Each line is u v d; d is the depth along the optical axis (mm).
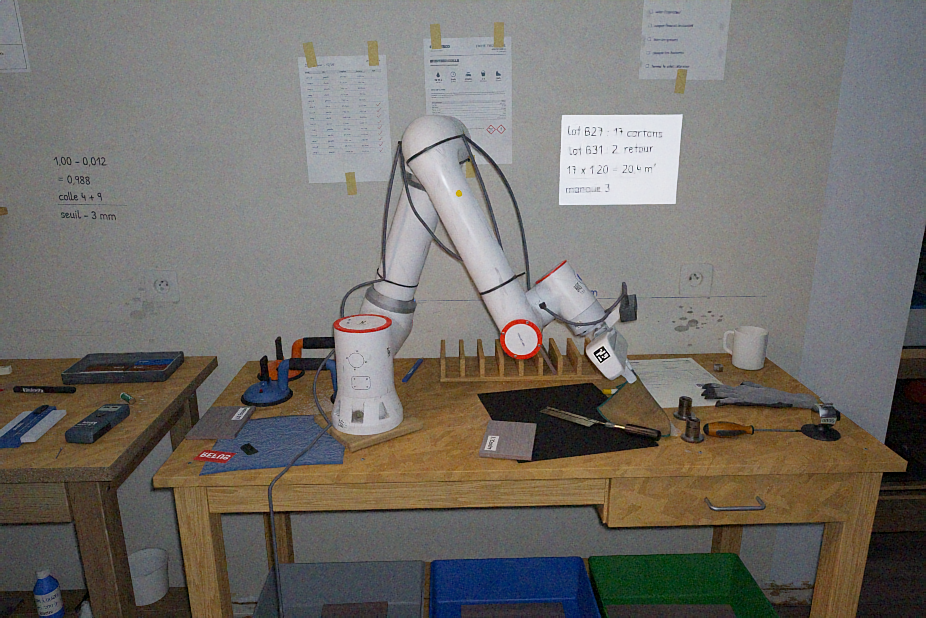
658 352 1790
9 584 1930
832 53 1590
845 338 1796
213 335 1739
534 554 1956
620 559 1754
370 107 1590
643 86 1598
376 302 1389
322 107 1587
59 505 1237
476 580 1756
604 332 1345
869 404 1853
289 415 1424
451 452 1266
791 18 1565
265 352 1756
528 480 1248
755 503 1254
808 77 1603
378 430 1304
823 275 1744
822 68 1599
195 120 1588
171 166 1616
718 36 1570
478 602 1765
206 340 1742
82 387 1536
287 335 1745
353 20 1537
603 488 1258
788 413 1425
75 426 1279
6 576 1922
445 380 1604
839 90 1614
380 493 1247
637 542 1956
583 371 1636
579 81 1590
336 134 1605
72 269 1679
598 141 1630
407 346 1764
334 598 1755
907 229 1716
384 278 1376
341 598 1756
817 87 1611
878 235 1718
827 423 1302
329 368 1491
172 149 1605
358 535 1920
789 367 1814
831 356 1809
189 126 1591
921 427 3191
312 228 1668
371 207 1658
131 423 1351
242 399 1502
